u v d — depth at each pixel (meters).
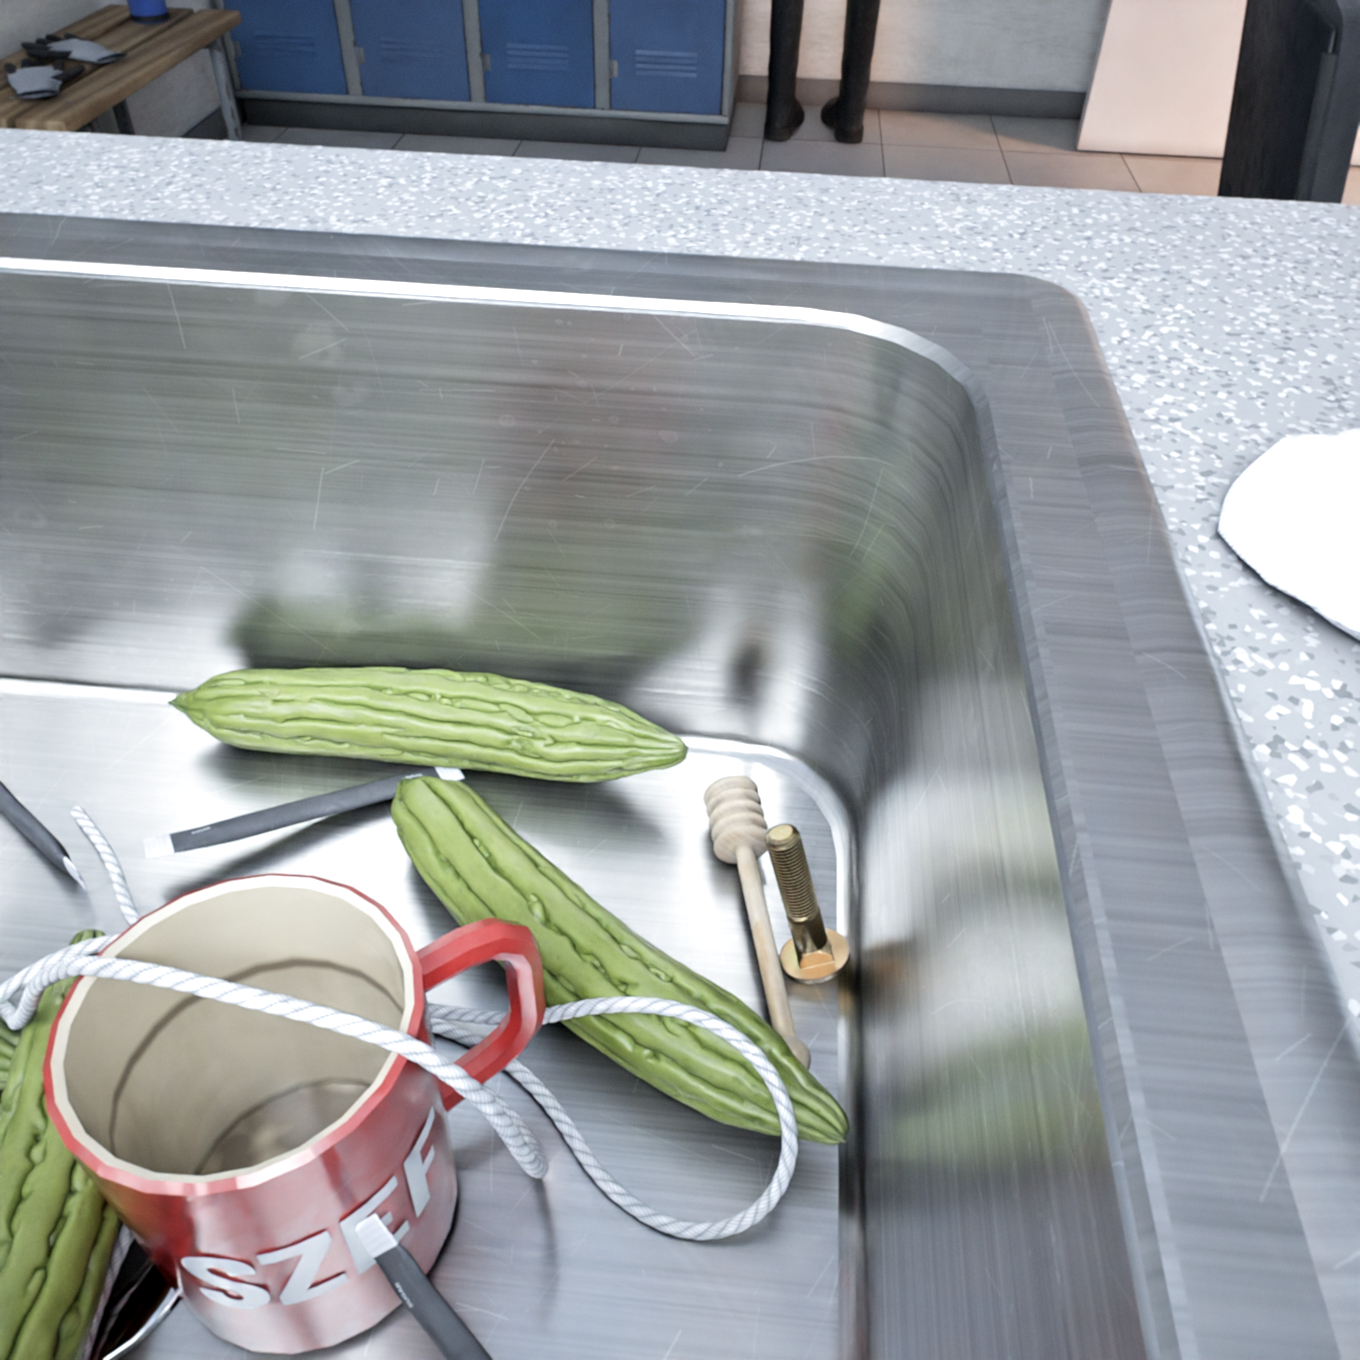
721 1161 0.333
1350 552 0.249
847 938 0.390
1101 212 0.424
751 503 0.392
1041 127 3.445
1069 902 0.192
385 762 0.447
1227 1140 0.159
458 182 0.433
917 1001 0.289
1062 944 0.191
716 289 0.362
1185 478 0.290
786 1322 0.302
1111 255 0.395
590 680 0.446
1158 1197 0.153
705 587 0.415
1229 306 0.366
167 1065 0.297
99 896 0.397
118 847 0.413
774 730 0.449
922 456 0.351
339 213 0.408
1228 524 0.268
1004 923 0.225
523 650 0.440
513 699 0.423
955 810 0.277
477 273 0.367
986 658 0.267
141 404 0.392
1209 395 0.323
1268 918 0.185
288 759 0.447
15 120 1.997
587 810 0.431
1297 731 0.223
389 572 0.424
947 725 0.297
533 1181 0.328
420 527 0.411
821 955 0.372
